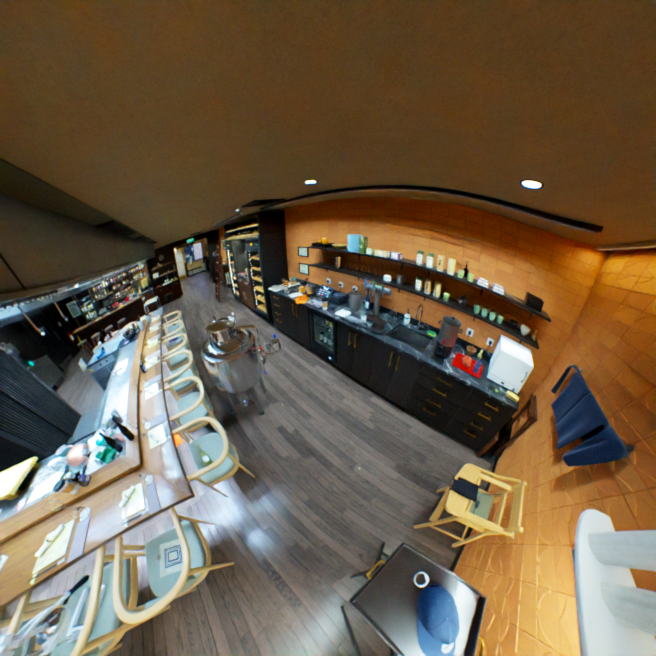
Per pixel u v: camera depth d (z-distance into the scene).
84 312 3.020
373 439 2.003
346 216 2.444
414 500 1.282
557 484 0.376
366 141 0.464
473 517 0.572
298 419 2.266
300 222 3.148
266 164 0.688
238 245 4.528
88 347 2.678
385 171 0.861
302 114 0.275
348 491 1.474
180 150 0.281
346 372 2.965
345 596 0.521
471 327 1.814
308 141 0.473
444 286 1.904
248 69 0.104
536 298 0.984
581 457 0.287
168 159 0.296
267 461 1.746
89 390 1.854
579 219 0.326
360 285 2.808
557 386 0.734
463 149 0.329
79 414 1.298
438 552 0.720
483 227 1.269
